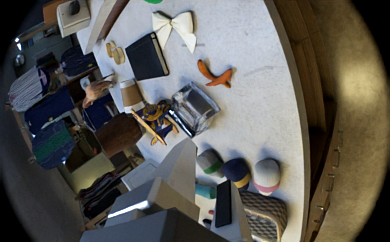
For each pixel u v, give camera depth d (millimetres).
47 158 1933
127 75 551
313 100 536
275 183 281
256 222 415
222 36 246
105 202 2846
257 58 227
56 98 2182
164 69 378
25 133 1868
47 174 3201
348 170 890
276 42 194
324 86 755
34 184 2098
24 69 3633
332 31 629
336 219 1099
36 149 1857
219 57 272
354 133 776
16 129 2347
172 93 418
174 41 323
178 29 278
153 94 487
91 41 511
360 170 802
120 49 484
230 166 347
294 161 263
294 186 286
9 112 2190
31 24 392
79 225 3079
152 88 474
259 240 501
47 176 3117
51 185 3039
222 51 262
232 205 91
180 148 85
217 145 397
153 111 419
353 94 697
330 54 710
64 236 1929
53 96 2144
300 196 284
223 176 410
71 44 4322
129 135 600
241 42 230
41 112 2018
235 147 357
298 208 301
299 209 300
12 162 1604
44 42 3998
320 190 468
